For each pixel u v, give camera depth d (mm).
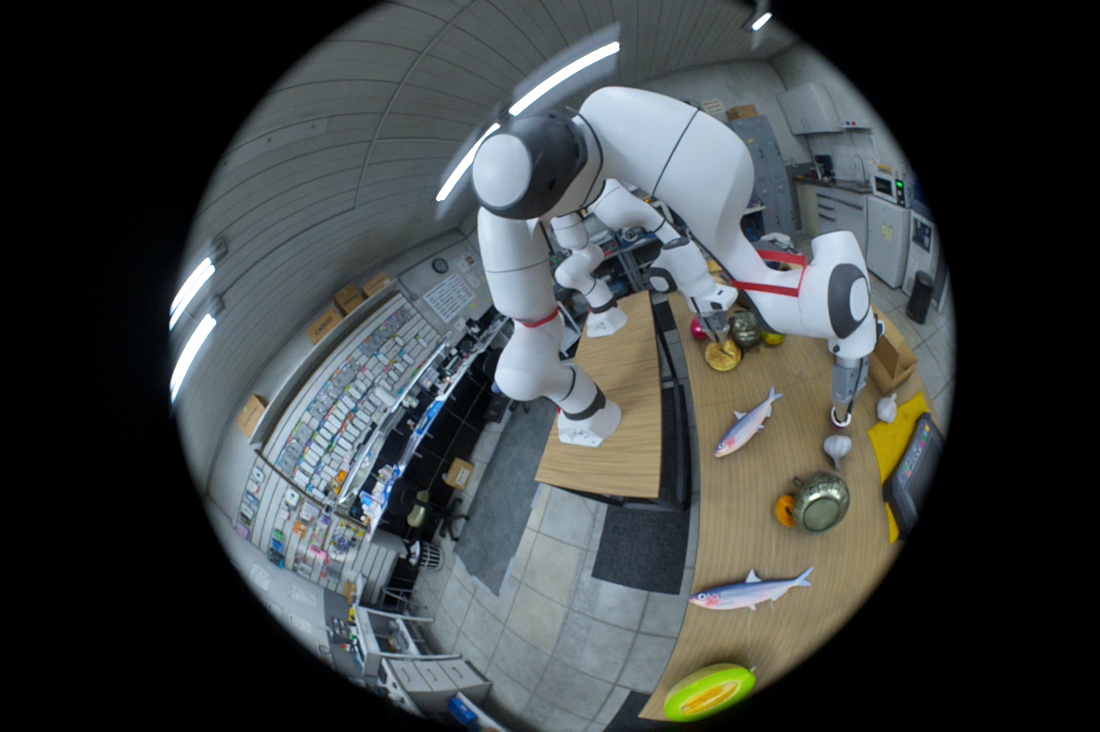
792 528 108
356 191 628
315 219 465
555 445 609
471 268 3089
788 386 285
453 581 901
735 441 288
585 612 514
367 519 896
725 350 456
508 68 418
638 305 925
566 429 559
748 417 307
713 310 366
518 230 228
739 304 543
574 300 3179
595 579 684
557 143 103
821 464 135
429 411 1915
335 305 1231
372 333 1621
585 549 876
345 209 662
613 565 717
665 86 810
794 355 308
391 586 669
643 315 843
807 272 112
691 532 656
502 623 520
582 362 861
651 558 655
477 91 529
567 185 139
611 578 653
